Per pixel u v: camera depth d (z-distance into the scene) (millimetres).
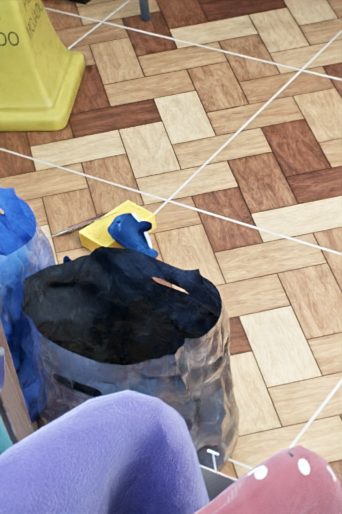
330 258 2678
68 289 2238
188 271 2122
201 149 3007
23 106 3107
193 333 2261
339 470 2259
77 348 2327
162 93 3198
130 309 2304
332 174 2888
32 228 2327
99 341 2322
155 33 3415
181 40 3376
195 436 2100
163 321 2323
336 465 2268
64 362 2028
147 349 2378
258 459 2295
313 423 2345
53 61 3170
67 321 2232
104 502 653
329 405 2374
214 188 2892
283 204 2826
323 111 3073
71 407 2110
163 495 681
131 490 683
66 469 601
